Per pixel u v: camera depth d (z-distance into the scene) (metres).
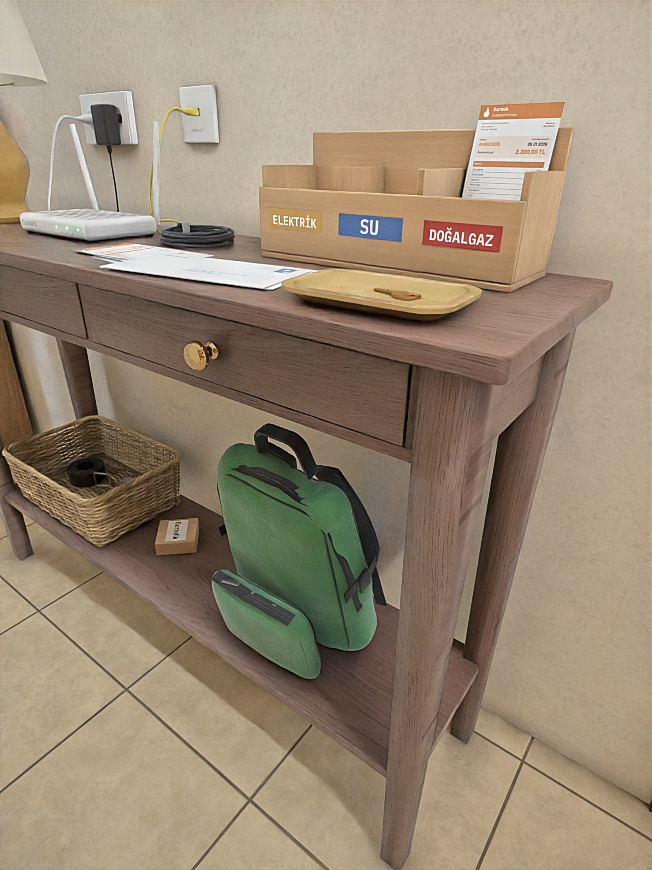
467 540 0.506
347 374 0.496
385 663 0.853
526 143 0.572
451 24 0.624
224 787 0.872
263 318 0.483
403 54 0.668
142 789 0.868
